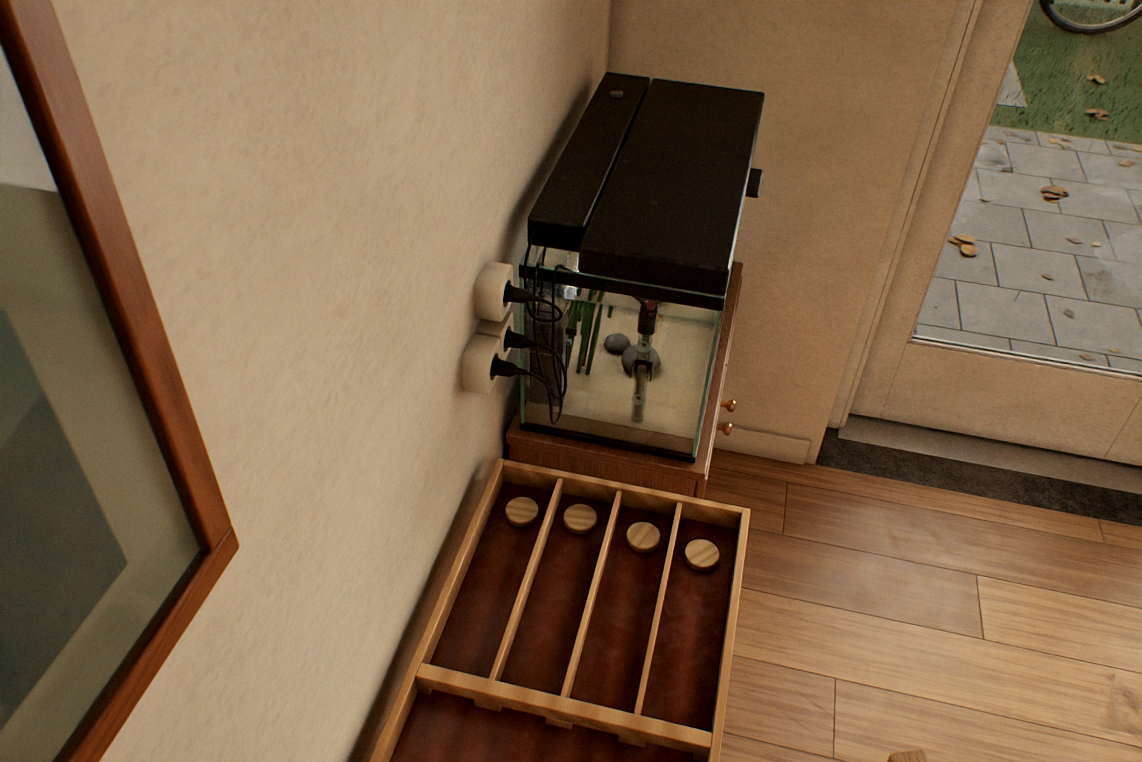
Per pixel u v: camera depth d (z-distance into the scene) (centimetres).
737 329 226.5
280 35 64.2
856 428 259.8
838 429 260.4
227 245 62.4
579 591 129.0
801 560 225.2
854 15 172.4
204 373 62.5
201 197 58.5
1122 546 231.9
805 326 221.1
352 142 78.5
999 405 249.4
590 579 130.6
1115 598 219.7
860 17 172.4
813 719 193.6
